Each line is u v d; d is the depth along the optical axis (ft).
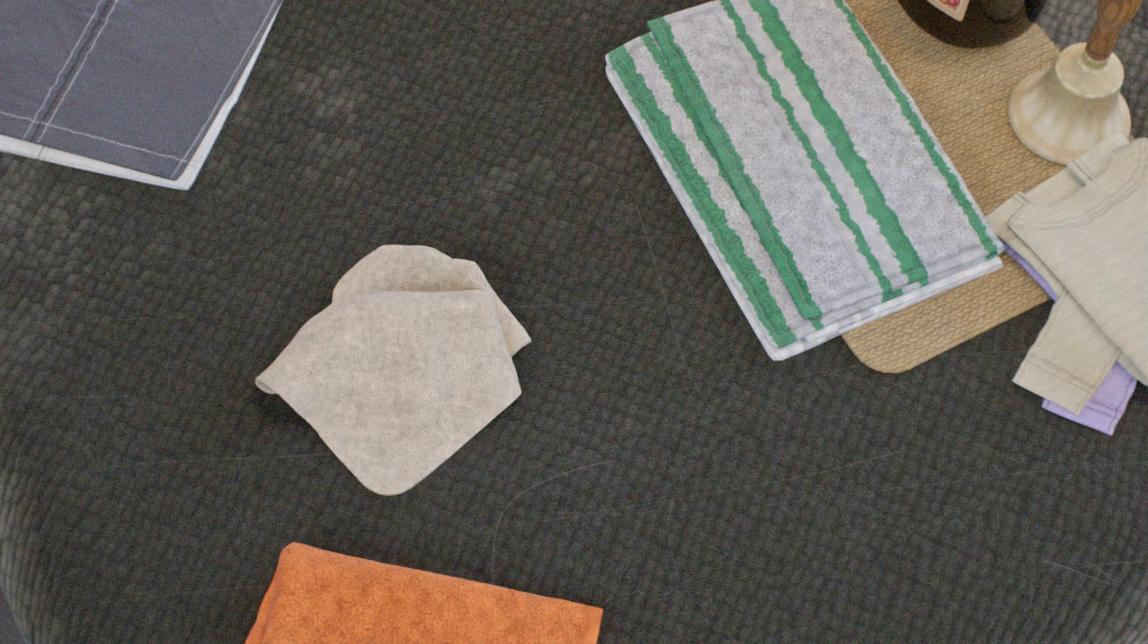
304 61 3.879
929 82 3.867
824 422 3.450
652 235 3.665
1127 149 3.707
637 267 3.625
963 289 3.599
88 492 3.343
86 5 3.927
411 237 3.651
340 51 3.895
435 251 3.560
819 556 3.301
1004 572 3.271
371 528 3.320
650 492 3.368
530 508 3.345
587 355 3.517
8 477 3.395
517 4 3.972
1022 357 3.531
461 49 3.904
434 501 3.350
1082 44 3.698
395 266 3.543
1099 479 3.383
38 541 3.322
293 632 3.146
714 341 3.537
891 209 3.632
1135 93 3.875
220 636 3.202
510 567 3.285
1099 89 3.640
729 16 3.884
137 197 3.688
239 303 3.564
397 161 3.748
